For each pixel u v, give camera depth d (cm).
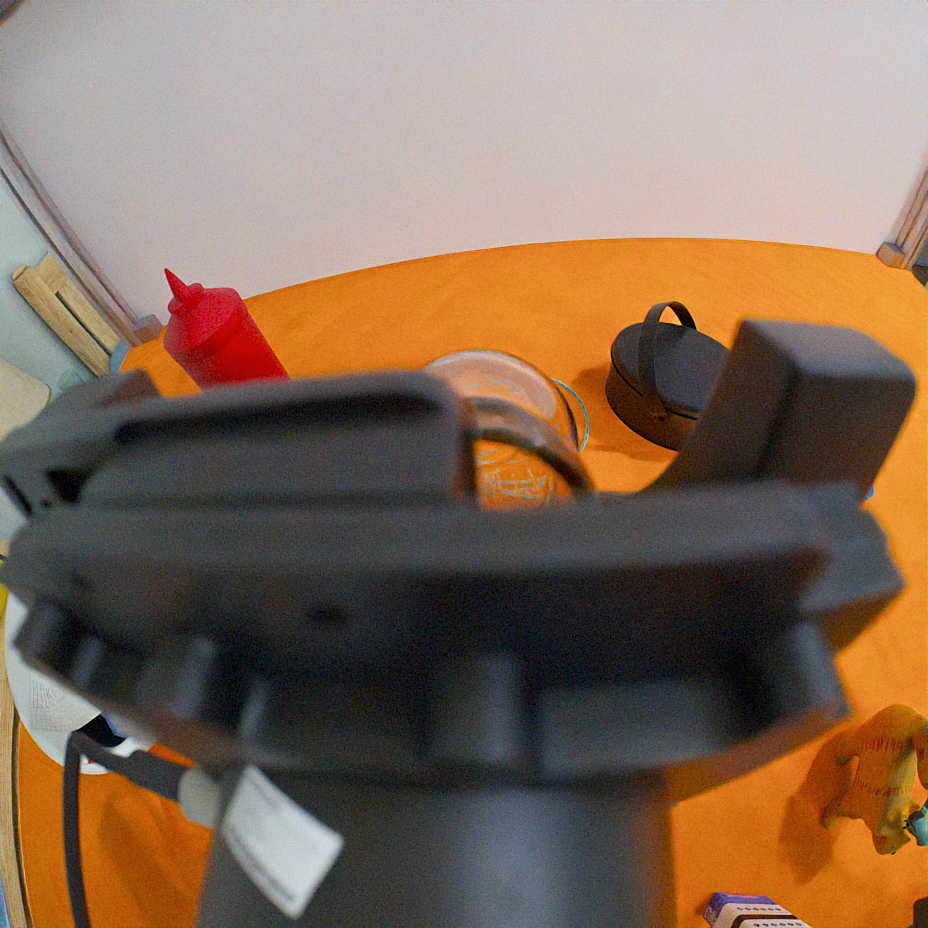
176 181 43.6
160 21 23.9
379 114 41.1
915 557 28.4
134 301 59.8
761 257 53.2
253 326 33.8
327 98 38.3
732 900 17.2
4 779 26.1
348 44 32.7
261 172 45.6
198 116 36.5
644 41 31.9
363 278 60.4
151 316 62.2
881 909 11.8
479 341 49.8
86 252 48.2
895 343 41.8
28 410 62.3
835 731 23.3
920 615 25.5
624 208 53.4
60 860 21.4
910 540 29.3
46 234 40.7
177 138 38.2
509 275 55.8
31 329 79.0
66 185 37.8
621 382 38.4
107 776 28.1
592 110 40.9
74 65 23.6
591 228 56.7
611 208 53.6
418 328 52.5
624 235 57.5
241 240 54.3
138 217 46.6
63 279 84.9
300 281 62.6
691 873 20.4
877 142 34.3
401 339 51.9
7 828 22.2
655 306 34.9
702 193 49.7
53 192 37.7
